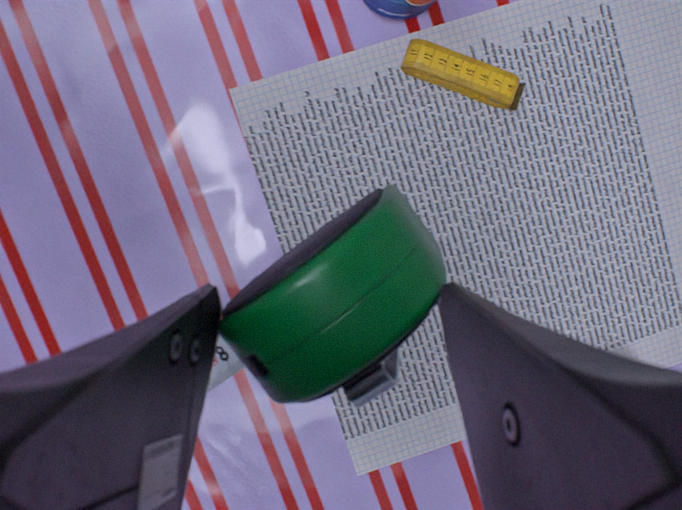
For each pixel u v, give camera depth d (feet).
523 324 0.328
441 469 1.297
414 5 1.069
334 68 1.179
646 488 0.186
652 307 1.294
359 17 1.173
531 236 1.252
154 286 1.199
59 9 1.124
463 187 1.228
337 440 1.269
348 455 1.275
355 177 1.207
